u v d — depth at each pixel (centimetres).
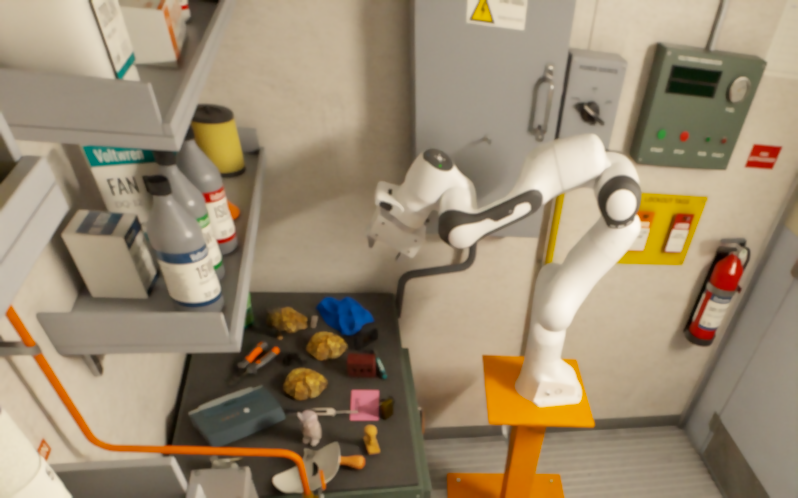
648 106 167.1
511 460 201.4
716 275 215.2
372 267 191.2
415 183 126.7
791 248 210.1
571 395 180.0
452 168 126.0
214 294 103.7
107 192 109.3
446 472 250.5
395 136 162.5
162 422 140.1
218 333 99.6
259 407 144.8
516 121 154.4
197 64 91.6
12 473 37.5
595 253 142.0
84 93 70.6
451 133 153.0
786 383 219.0
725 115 172.5
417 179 125.9
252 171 147.5
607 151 133.0
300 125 155.1
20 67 70.6
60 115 71.8
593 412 273.1
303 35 140.6
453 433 261.8
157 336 97.5
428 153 123.9
